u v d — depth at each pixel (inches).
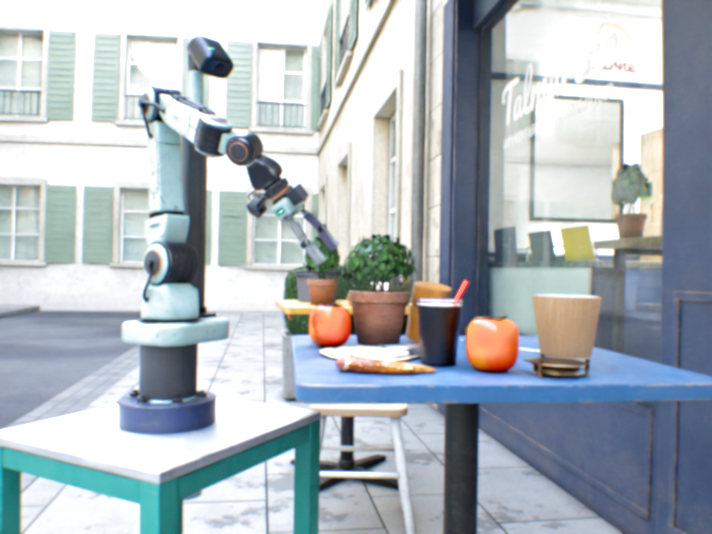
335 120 391.61
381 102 232.96
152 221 44.25
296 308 92.84
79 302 479.64
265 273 500.08
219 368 217.03
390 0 216.83
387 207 249.66
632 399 32.88
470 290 146.75
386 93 223.70
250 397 169.13
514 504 94.36
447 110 152.78
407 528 77.44
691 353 70.40
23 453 39.04
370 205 252.55
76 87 480.44
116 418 45.59
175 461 35.75
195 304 44.57
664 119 75.89
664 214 75.73
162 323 42.63
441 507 92.76
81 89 480.97
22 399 161.31
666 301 75.08
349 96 330.46
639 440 81.13
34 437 39.96
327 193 434.90
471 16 147.30
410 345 41.38
